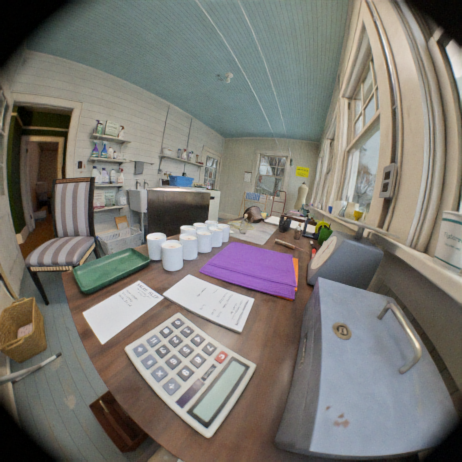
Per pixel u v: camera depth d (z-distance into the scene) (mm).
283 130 2806
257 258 447
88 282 202
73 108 678
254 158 3760
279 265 418
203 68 1104
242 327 202
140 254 347
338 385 62
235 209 4443
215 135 3558
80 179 796
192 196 1222
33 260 392
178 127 2396
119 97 1136
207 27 487
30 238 1030
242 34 580
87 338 108
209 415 72
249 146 3748
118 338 133
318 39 464
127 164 1779
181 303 230
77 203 786
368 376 61
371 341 97
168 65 965
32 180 1502
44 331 312
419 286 141
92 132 1073
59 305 552
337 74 806
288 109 1904
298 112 1916
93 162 1235
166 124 2119
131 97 1292
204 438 53
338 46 454
